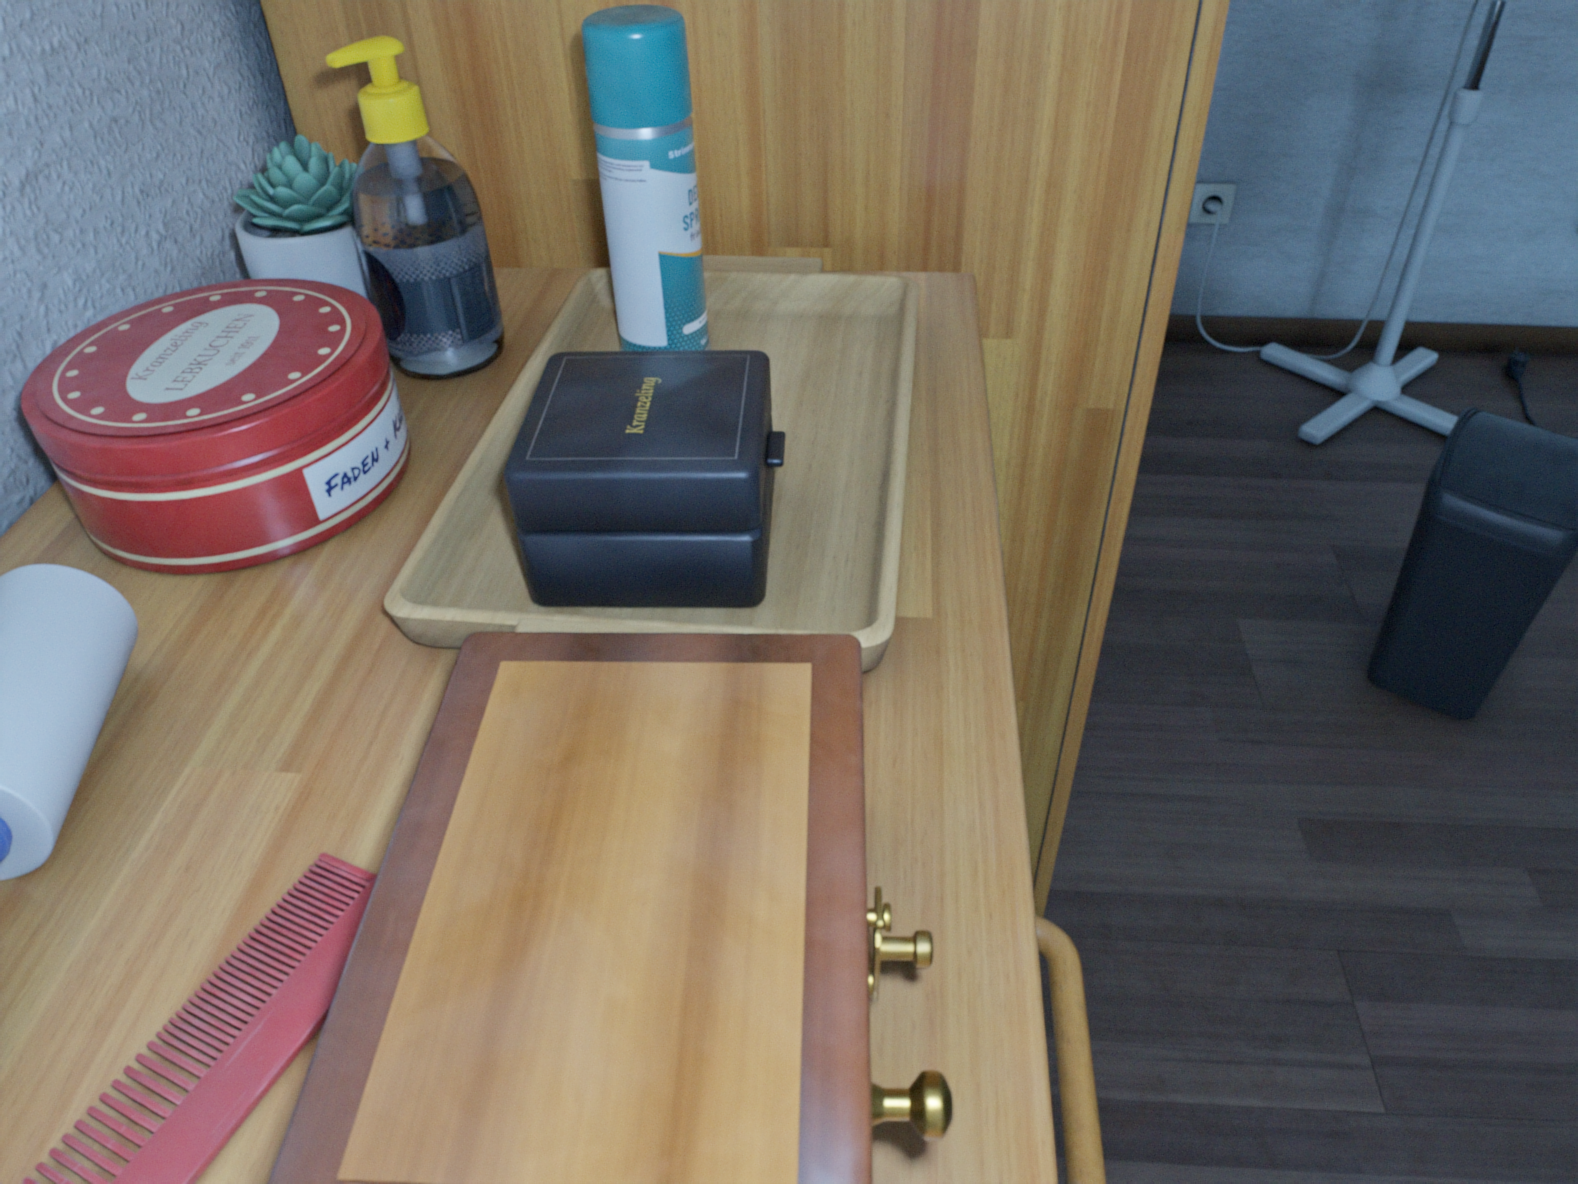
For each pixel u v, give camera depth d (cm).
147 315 51.3
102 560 48.2
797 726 29.5
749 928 24.9
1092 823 142.6
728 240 75.4
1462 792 144.2
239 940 33.5
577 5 66.7
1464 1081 115.1
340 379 46.2
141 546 46.2
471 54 69.0
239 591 46.3
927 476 51.2
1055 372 79.5
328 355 47.6
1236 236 223.3
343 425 47.1
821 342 60.2
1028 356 78.9
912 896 34.2
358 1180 20.9
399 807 37.3
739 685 30.7
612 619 40.6
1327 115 206.8
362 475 48.9
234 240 69.7
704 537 41.6
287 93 71.5
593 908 25.4
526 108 70.9
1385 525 187.9
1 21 49.9
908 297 59.8
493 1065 22.6
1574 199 211.7
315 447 46.2
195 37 64.5
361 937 25.0
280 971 32.5
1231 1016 121.8
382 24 68.3
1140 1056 118.8
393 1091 22.2
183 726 40.4
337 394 46.2
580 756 28.9
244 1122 29.2
